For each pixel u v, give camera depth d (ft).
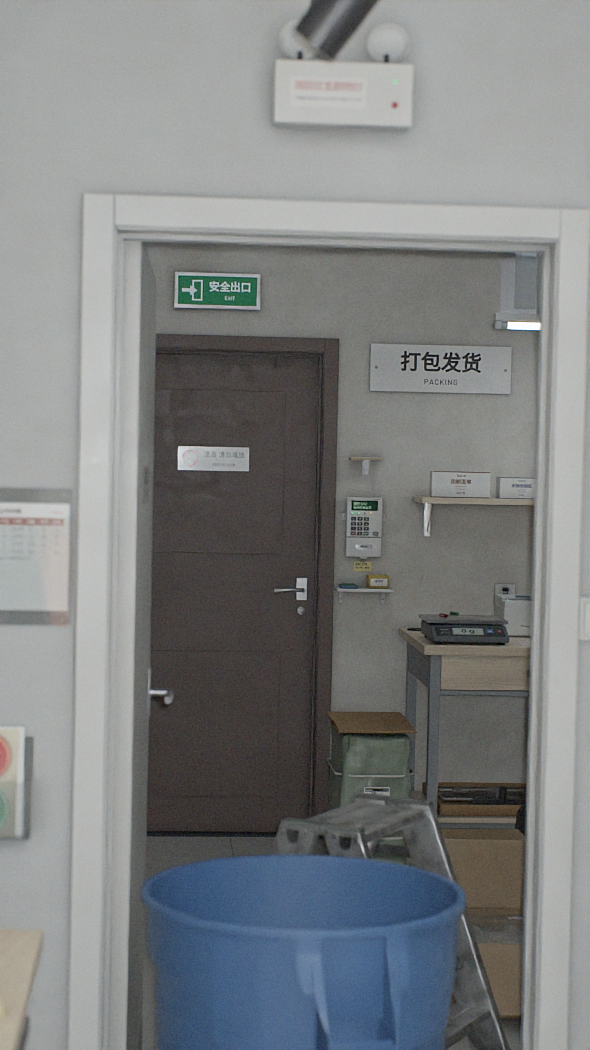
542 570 12.249
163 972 11.297
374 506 25.447
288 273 25.337
